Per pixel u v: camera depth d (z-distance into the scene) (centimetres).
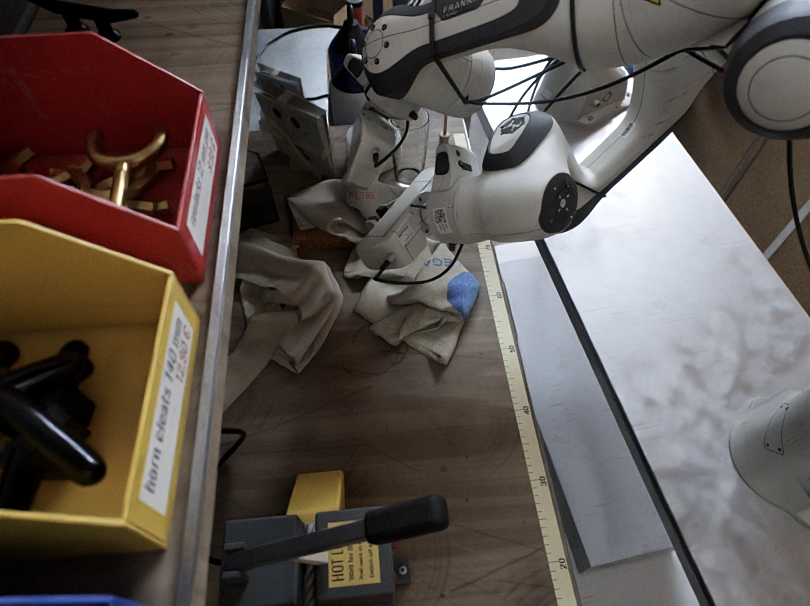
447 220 70.9
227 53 62.6
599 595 132.1
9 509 31.4
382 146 77.6
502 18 53.6
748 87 42.1
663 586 133.3
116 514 34.2
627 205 107.3
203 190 46.2
